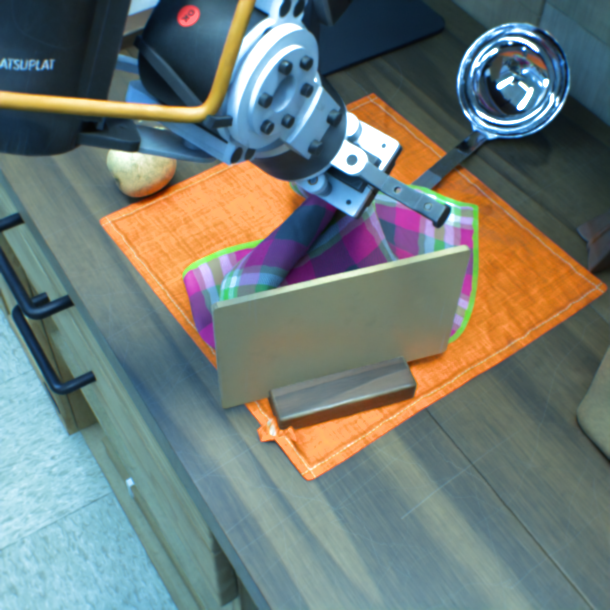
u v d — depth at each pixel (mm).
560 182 702
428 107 756
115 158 650
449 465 544
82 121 350
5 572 1418
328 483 535
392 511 524
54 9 312
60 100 322
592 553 511
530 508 528
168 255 643
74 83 337
